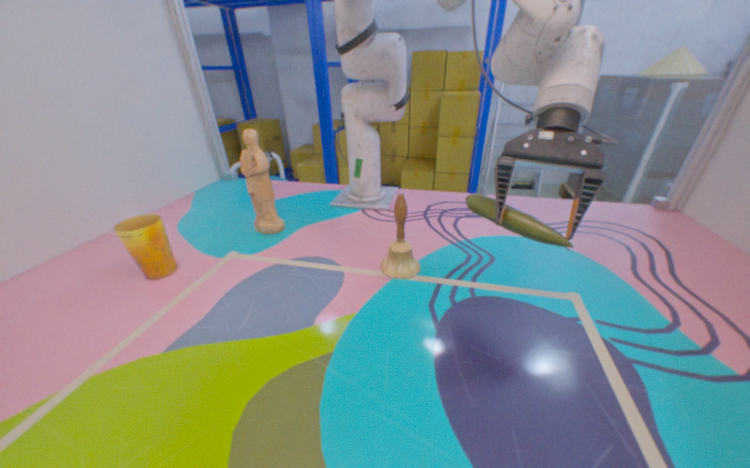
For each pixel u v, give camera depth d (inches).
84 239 28.06
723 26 99.83
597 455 12.01
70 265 24.91
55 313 19.89
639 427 12.89
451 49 121.51
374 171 33.55
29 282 22.96
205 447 12.57
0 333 18.44
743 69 25.08
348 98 29.56
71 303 20.74
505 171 17.20
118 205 30.67
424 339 17.34
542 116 17.12
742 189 25.18
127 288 22.06
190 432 13.11
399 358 16.24
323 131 104.87
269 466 11.92
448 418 13.40
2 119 22.18
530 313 18.98
